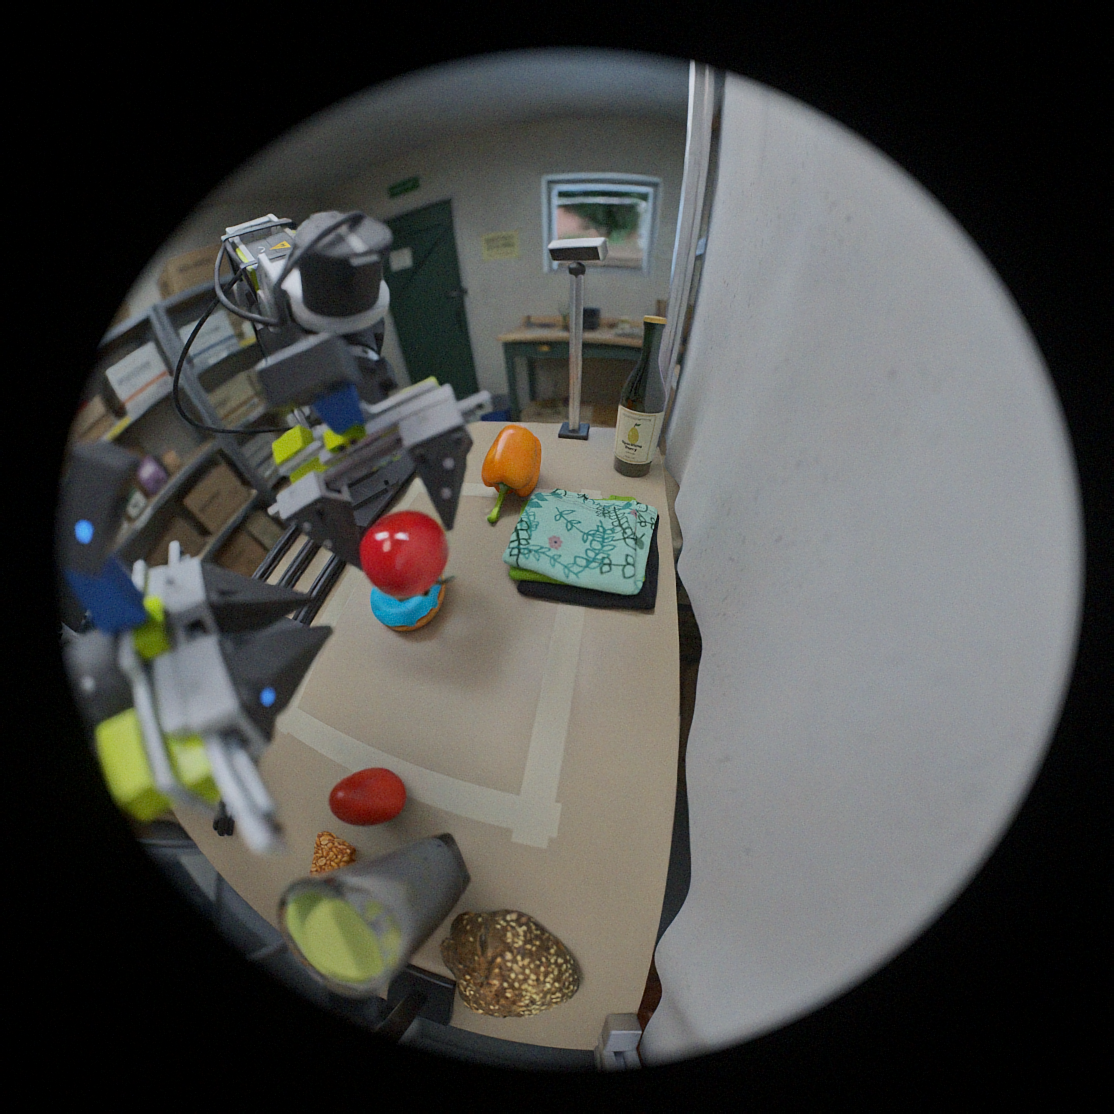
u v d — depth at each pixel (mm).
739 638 197
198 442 854
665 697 249
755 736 130
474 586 326
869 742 58
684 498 372
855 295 67
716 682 213
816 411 119
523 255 1385
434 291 1606
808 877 55
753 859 92
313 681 240
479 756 214
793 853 70
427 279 1531
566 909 132
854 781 58
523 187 964
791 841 74
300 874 110
